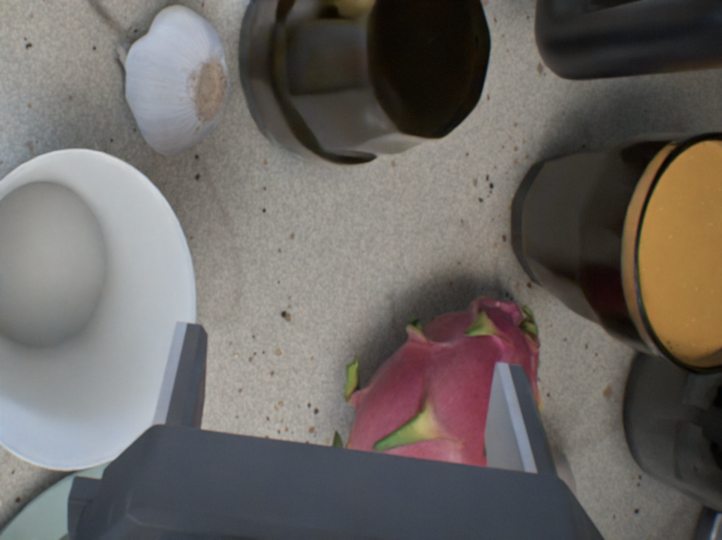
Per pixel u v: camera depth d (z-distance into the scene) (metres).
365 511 0.221
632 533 0.601
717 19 0.379
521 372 0.292
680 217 0.469
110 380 0.441
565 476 0.537
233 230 0.520
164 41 0.463
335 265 0.537
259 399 0.528
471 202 0.559
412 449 0.479
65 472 0.501
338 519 0.219
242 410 0.526
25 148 0.487
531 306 0.573
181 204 0.511
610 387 0.591
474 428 0.478
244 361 0.525
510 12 0.560
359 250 0.541
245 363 0.525
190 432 0.236
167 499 0.220
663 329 0.469
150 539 0.218
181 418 0.260
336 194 0.535
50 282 0.490
